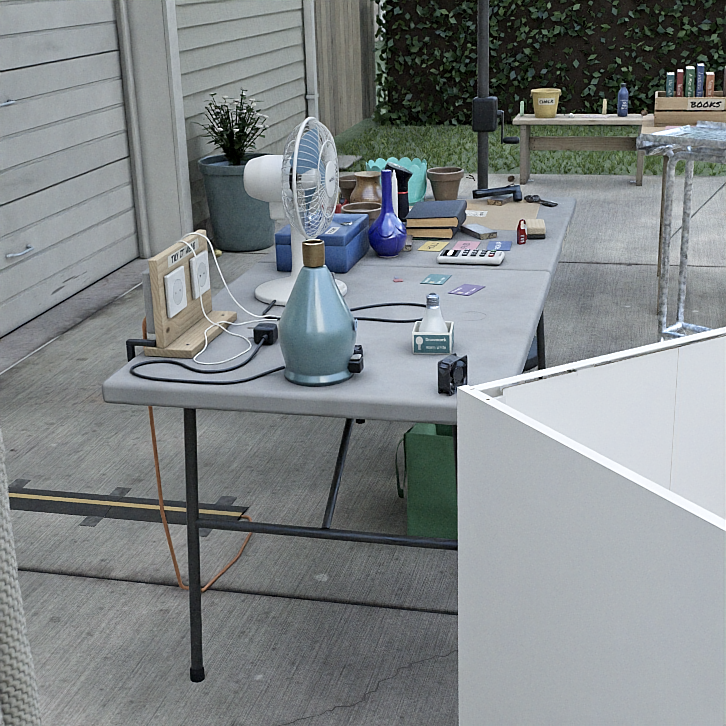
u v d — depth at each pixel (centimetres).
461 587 173.3
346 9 998.6
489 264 283.1
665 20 983.4
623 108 752.2
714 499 194.1
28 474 353.0
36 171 503.4
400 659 253.4
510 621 162.6
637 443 181.4
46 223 514.1
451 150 894.4
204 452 364.6
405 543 224.5
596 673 146.3
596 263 571.2
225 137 611.2
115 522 320.5
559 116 765.9
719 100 484.7
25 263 498.3
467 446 164.1
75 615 275.1
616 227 642.5
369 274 277.8
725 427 190.3
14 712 70.3
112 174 574.9
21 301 496.7
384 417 200.2
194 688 245.7
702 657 127.7
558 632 152.3
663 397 181.3
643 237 618.1
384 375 210.1
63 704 241.9
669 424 183.7
